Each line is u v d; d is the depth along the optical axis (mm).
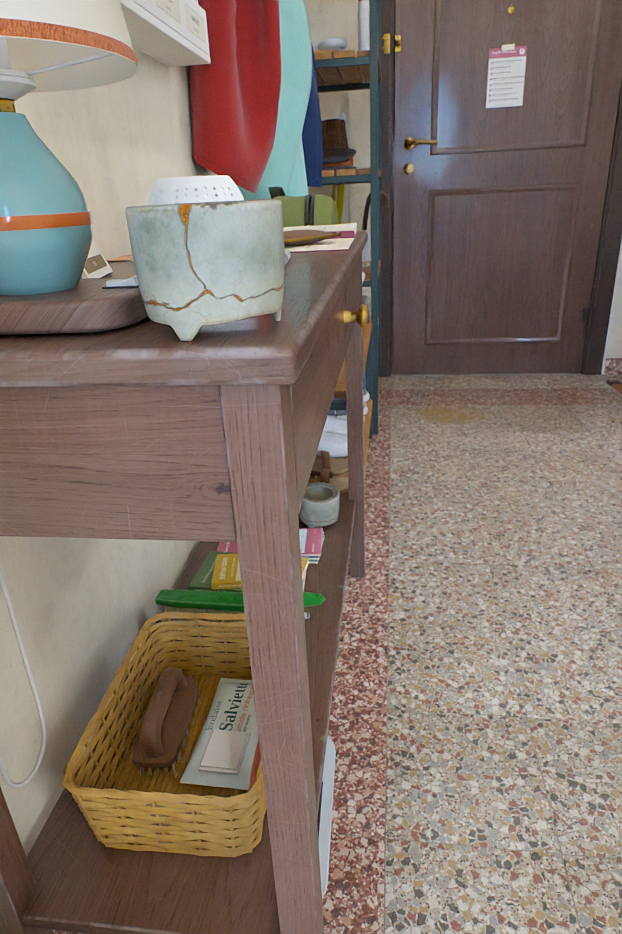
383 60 2561
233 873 653
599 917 796
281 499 379
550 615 1353
